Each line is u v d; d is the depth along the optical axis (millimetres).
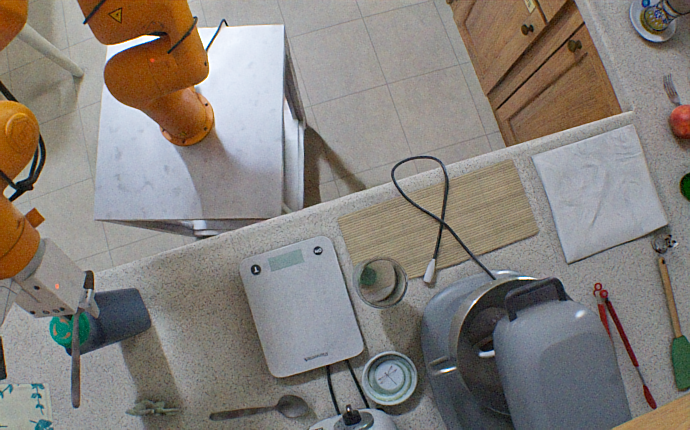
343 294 823
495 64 1507
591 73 1046
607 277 840
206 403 822
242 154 1013
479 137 1802
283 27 1044
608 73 913
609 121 870
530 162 864
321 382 825
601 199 852
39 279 465
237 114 1023
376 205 854
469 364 758
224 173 1009
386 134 1805
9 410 818
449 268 845
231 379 826
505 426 694
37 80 1843
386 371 818
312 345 813
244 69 1034
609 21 895
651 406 804
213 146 1016
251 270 826
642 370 821
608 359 488
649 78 881
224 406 821
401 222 851
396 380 816
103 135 1021
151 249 1765
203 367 829
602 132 869
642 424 334
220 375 827
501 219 850
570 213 847
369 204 857
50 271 486
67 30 1865
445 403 788
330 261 829
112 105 1028
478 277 813
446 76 1828
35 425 816
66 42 1859
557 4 1045
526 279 699
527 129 1476
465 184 857
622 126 870
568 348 489
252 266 827
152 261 847
